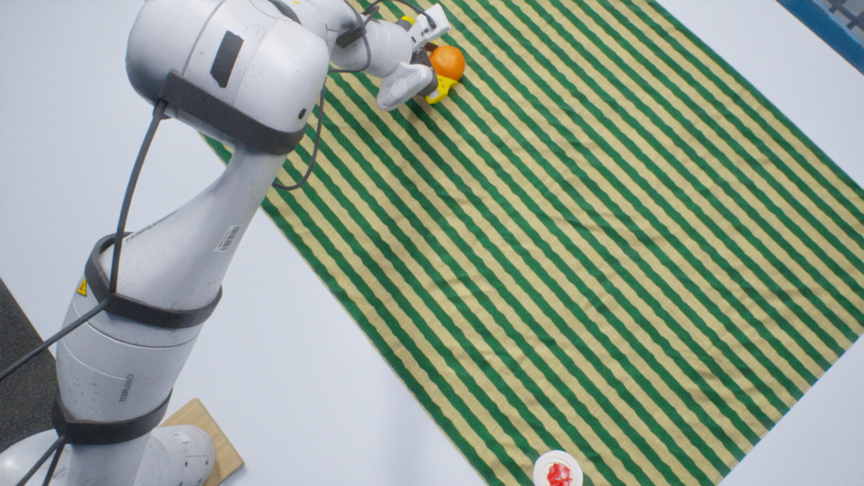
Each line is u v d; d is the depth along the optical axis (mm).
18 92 934
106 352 386
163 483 620
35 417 1595
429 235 876
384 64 742
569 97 941
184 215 377
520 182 900
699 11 988
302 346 831
